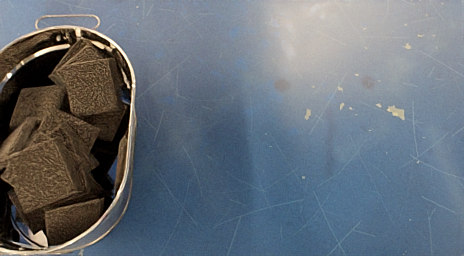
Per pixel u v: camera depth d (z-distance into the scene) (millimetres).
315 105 909
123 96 908
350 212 817
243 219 814
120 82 818
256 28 989
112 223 779
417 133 881
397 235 799
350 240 796
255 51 964
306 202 826
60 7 1018
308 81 932
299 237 799
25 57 833
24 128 764
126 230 807
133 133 840
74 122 786
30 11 1014
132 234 804
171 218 815
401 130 884
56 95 820
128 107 897
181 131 887
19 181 693
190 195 833
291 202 826
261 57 958
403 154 863
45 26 996
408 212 816
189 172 852
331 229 805
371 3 1016
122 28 992
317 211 819
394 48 965
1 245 668
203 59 957
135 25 996
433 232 801
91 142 789
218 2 1020
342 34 981
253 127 890
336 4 1015
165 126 892
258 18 1001
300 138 879
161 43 975
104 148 861
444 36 976
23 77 855
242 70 945
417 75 936
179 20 1000
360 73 939
